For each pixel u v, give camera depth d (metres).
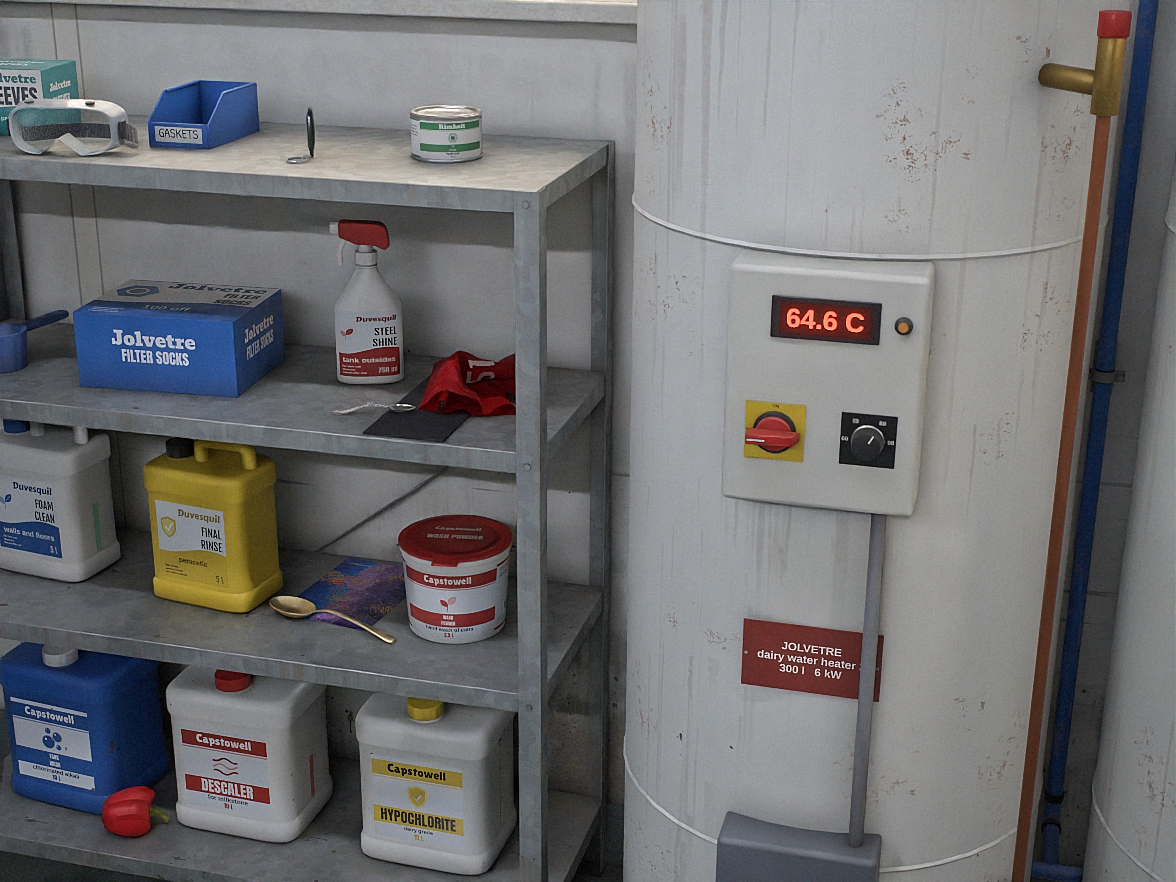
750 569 2.035
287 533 2.973
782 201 1.869
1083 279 1.821
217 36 2.692
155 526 2.718
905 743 2.073
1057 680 2.677
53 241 2.901
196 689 2.774
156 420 2.477
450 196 2.236
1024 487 2.012
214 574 2.699
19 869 2.984
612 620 2.857
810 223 1.864
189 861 2.770
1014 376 1.943
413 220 2.708
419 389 2.581
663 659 2.187
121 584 2.814
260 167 2.341
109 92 2.777
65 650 2.849
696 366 2.007
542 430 2.324
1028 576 2.071
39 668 2.841
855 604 2.005
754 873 2.105
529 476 2.339
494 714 2.706
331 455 2.896
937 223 1.845
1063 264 1.937
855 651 2.019
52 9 2.754
